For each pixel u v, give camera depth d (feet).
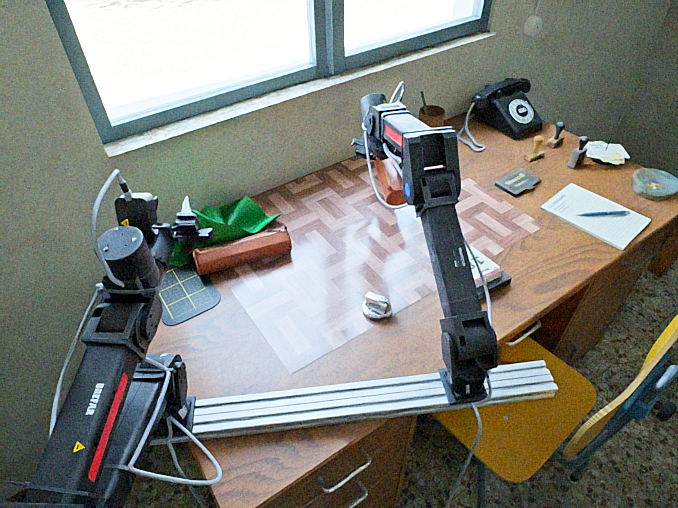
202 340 3.060
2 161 2.924
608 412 2.381
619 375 5.495
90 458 1.572
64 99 2.925
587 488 4.594
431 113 4.719
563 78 6.065
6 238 3.212
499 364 3.971
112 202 3.511
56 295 3.689
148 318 1.963
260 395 2.647
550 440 3.470
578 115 6.875
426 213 2.520
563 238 3.663
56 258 3.510
